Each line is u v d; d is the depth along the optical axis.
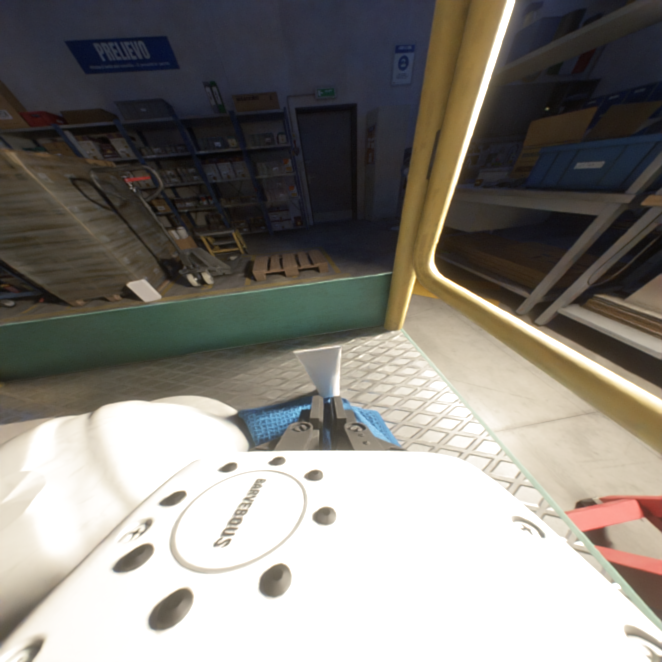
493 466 0.212
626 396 0.109
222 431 0.202
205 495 0.053
